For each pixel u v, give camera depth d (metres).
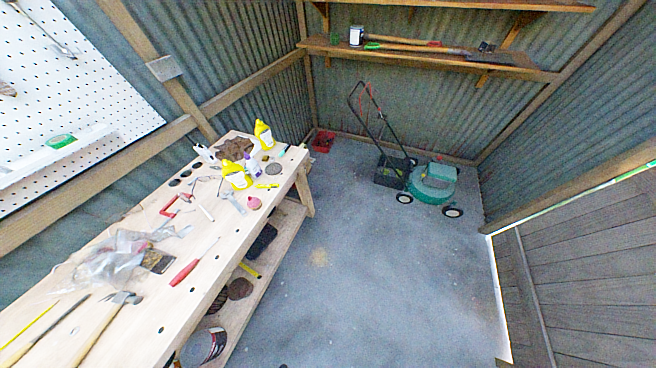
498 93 1.515
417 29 1.385
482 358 1.092
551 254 1.040
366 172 2.076
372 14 1.408
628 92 0.906
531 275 1.116
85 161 0.625
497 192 1.623
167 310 0.559
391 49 1.267
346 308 1.257
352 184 1.965
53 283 0.610
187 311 0.557
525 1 0.935
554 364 0.871
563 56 1.228
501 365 1.040
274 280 1.372
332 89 2.042
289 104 1.844
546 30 1.165
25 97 0.492
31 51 0.481
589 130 1.029
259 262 1.231
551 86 1.327
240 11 1.090
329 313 1.239
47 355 0.496
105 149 0.661
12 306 0.569
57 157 0.516
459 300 1.281
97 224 0.770
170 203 0.800
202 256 0.663
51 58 0.511
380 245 1.536
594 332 0.781
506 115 1.622
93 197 0.738
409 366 1.073
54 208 0.619
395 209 1.760
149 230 0.730
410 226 1.645
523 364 1.010
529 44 1.236
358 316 1.228
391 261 1.453
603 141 0.942
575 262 0.918
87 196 0.683
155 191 0.856
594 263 0.845
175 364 0.890
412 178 1.816
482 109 1.654
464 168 2.105
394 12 1.359
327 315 1.232
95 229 0.762
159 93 0.841
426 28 1.359
